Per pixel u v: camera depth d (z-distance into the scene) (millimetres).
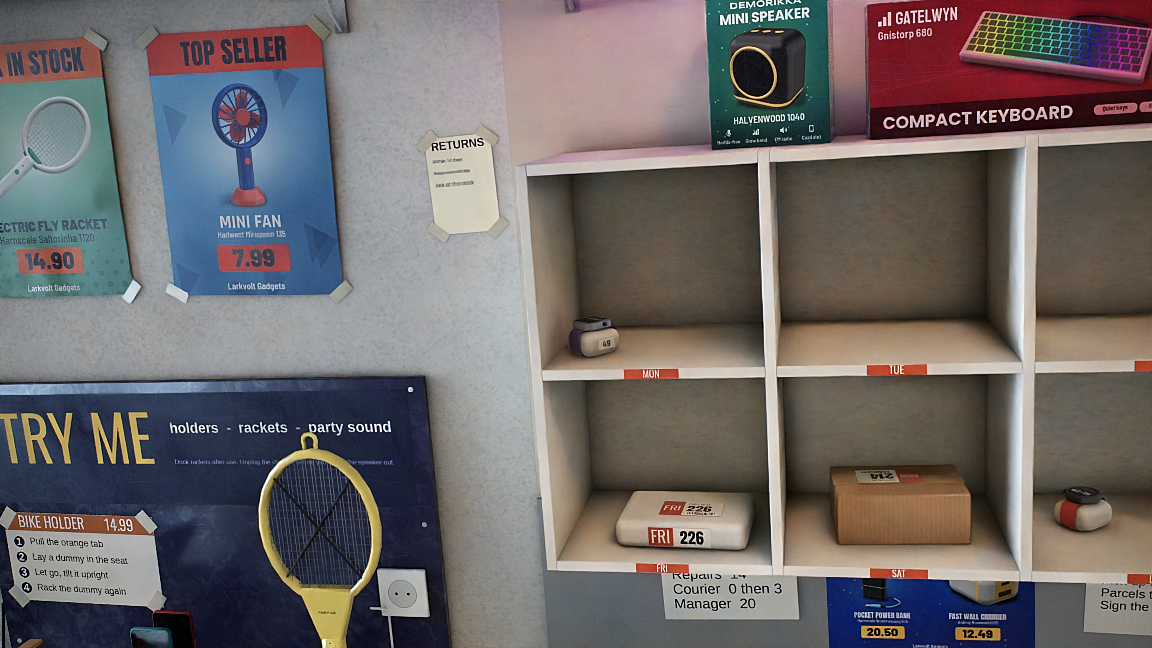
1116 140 1216
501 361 1722
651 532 1474
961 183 1513
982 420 1575
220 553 1884
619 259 1636
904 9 1327
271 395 1799
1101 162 1470
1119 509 1503
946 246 1535
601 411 1692
